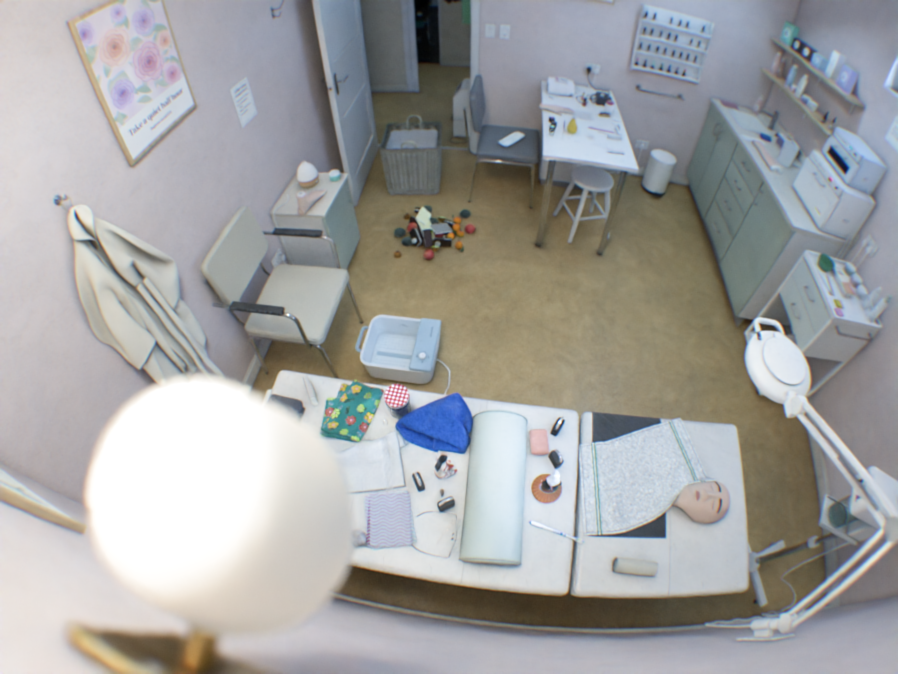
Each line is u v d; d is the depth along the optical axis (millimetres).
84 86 889
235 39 1576
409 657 439
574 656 613
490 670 420
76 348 1086
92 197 1063
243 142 1887
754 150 2220
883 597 1059
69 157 923
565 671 440
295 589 157
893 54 1132
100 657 110
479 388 2292
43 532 317
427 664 409
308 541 162
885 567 1119
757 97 2559
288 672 237
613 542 1226
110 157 1099
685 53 2478
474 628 1225
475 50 2836
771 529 1721
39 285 905
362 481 1367
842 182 1561
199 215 1676
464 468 1397
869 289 1593
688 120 2930
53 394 989
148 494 136
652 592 1118
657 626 1526
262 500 145
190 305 1713
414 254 2889
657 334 2472
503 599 1664
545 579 1172
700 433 1429
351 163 2981
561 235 2987
